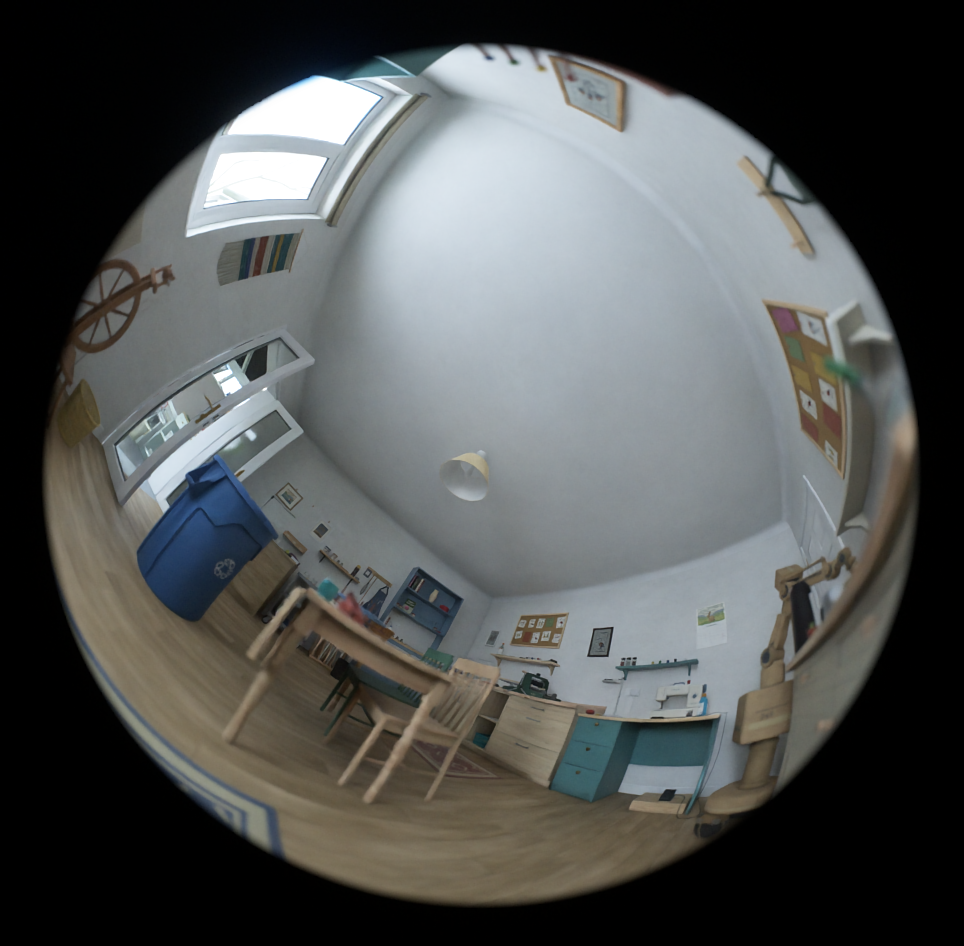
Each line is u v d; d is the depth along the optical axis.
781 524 1.174
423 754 0.978
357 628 0.631
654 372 1.229
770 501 1.184
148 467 0.572
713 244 0.467
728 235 0.320
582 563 2.645
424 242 1.183
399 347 1.827
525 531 2.663
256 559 1.888
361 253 1.327
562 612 2.915
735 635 1.036
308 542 2.829
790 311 0.282
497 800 0.532
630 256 0.852
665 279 0.844
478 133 0.470
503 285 1.262
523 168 0.650
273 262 0.905
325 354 2.162
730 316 0.752
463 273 1.282
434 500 2.962
